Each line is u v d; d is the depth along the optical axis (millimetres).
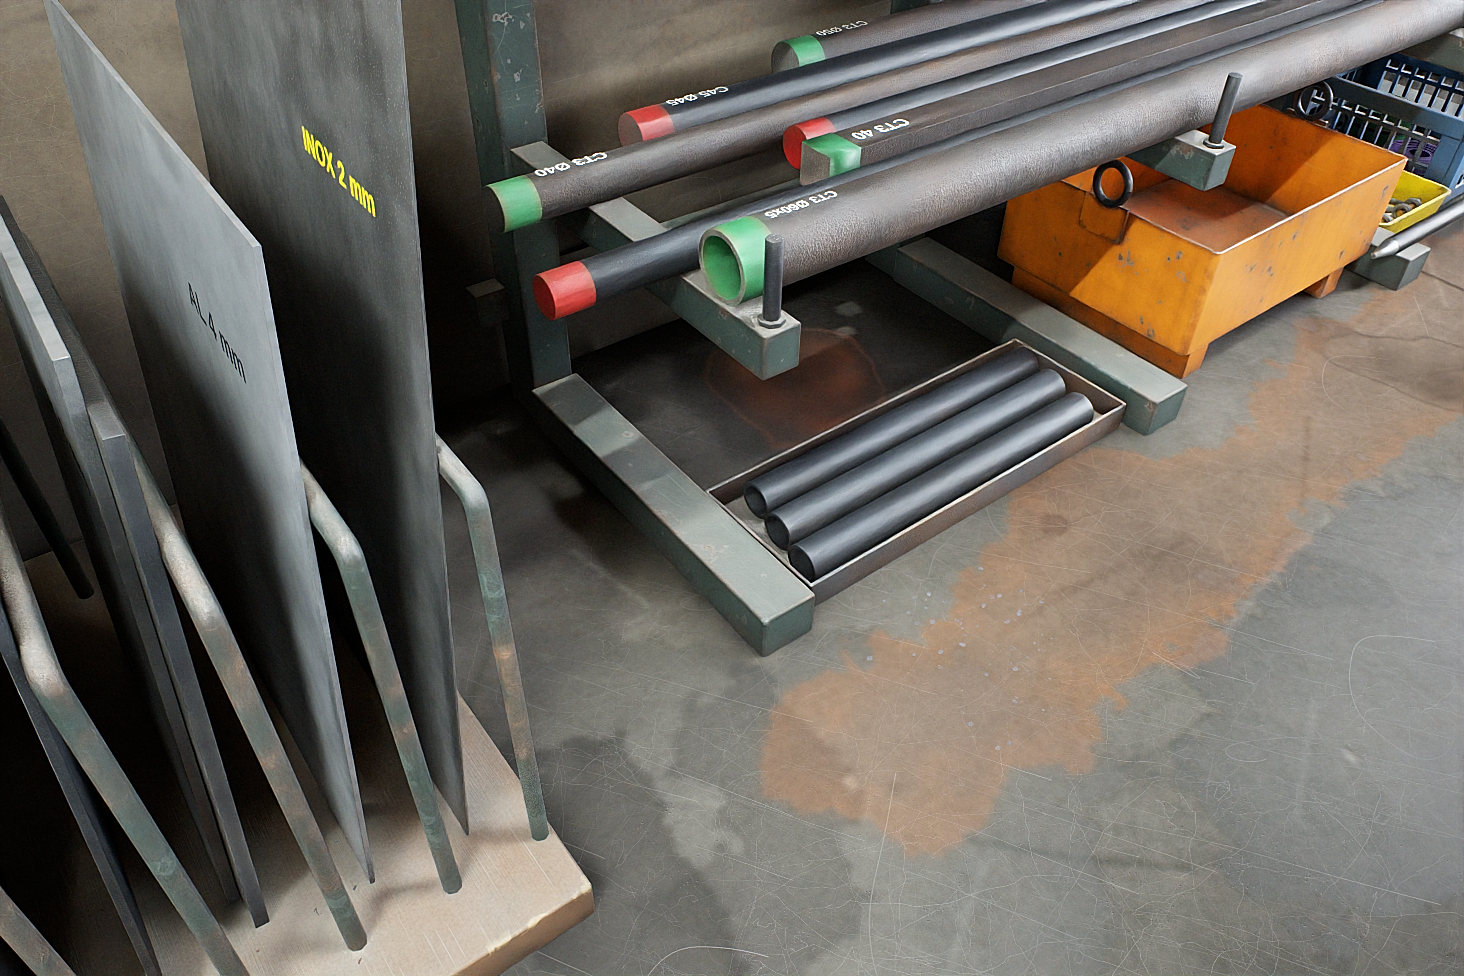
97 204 843
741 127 1005
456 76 1066
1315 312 1470
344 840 811
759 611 978
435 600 687
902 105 1049
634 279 831
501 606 646
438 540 643
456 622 1028
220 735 880
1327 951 801
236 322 557
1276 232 1264
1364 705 972
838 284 1502
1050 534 1133
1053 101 1095
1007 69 1119
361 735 882
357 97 527
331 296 666
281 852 803
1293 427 1278
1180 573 1093
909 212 879
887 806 887
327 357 716
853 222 850
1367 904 829
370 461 710
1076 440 1215
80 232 936
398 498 684
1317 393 1330
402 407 620
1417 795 903
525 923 766
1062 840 867
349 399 705
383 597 796
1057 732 945
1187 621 1045
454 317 1217
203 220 546
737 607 1001
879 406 1236
